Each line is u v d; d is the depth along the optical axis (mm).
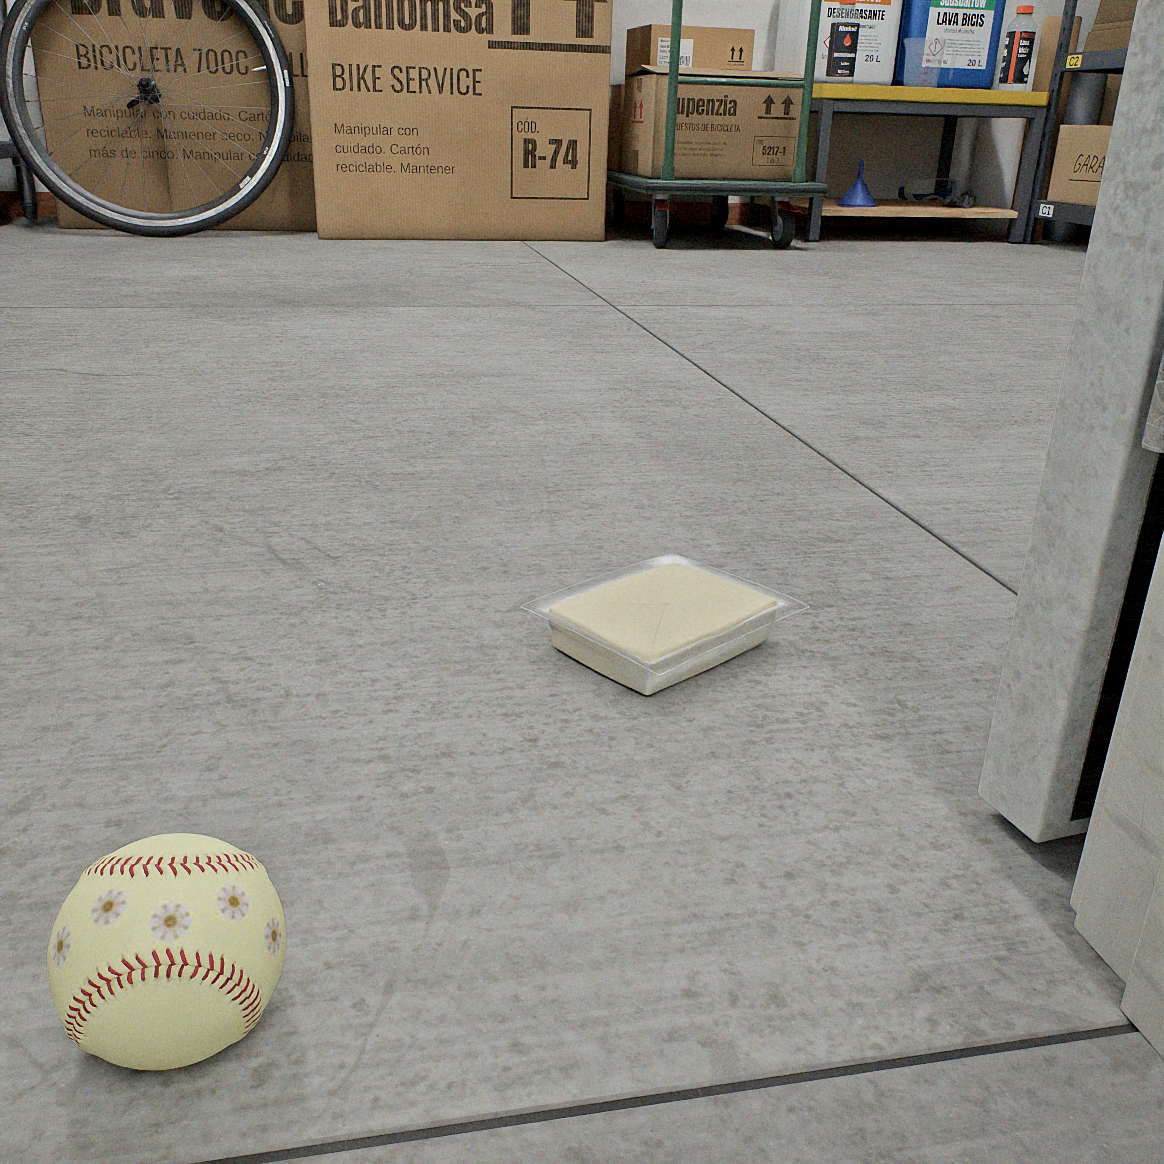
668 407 1206
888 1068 366
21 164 2906
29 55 2907
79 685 590
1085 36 3447
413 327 1619
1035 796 464
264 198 2830
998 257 2767
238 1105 344
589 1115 344
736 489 941
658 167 2680
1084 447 418
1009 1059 369
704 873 457
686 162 2690
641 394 1260
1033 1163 332
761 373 1386
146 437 1038
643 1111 346
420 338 1540
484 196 2748
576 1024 378
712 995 393
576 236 2835
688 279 2207
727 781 521
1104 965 413
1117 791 402
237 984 334
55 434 1039
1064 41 2921
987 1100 353
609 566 769
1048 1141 340
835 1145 336
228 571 742
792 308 1892
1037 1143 339
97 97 2562
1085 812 469
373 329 1594
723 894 445
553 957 408
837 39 2865
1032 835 469
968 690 613
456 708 578
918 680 623
